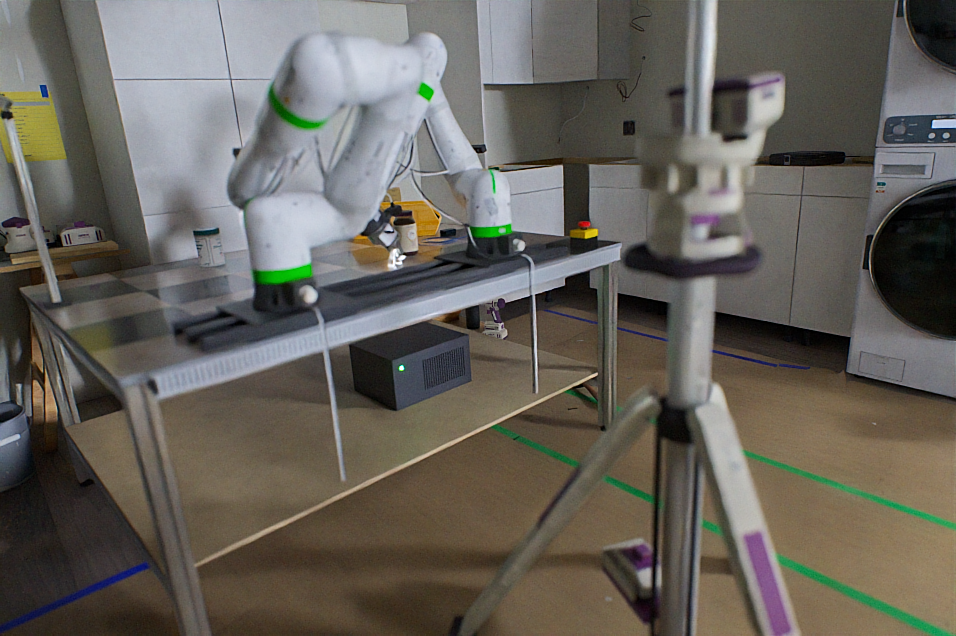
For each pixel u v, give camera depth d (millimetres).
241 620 1555
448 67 3505
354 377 2273
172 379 1212
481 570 1679
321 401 2224
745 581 980
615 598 1553
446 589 1618
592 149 4509
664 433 1108
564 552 1730
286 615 1563
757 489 1964
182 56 2401
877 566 1607
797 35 3316
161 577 1432
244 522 1546
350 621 1531
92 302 1781
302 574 1706
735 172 942
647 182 1018
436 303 1630
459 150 1942
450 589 1617
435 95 1885
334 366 2554
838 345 3103
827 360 2928
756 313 3189
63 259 2311
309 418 2096
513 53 3833
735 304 3265
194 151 2493
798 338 3230
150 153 2394
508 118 4327
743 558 980
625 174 3592
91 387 2984
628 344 3288
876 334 2602
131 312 1647
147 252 2496
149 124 2373
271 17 2584
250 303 1517
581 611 1518
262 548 1825
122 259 2909
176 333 1417
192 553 1440
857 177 2695
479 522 1883
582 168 4619
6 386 2767
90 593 1682
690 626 1209
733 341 3243
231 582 1692
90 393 2986
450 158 1947
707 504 1904
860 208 2715
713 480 1022
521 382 2284
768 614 958
